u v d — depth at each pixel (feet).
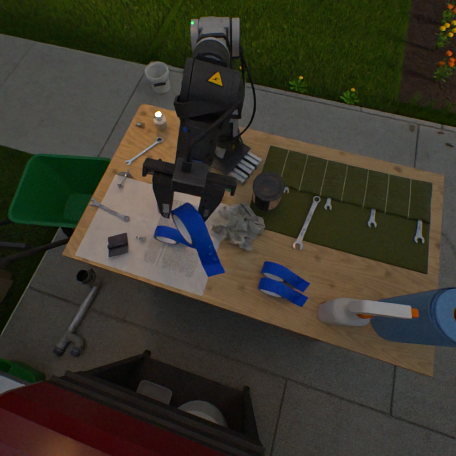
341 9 7.944
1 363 4.803
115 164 3.162
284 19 7.949
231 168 2.959
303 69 7.271
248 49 7.564
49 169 4.592
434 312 1.709
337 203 2.906
